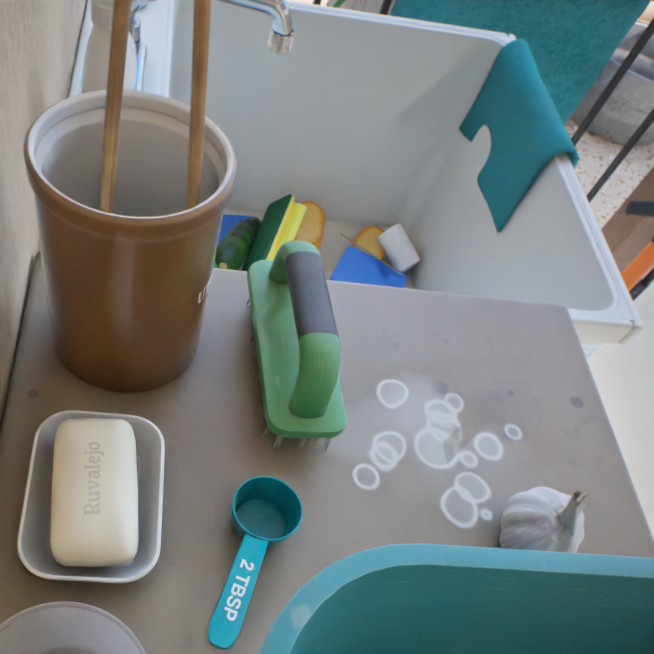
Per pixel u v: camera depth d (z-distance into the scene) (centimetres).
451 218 102.3
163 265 37.1
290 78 96.7
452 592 30.1
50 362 48.3
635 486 101.1
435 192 108.6
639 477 100.5
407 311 55.8
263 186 112.1
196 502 43.9
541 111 81.9
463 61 94.5
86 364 45.4
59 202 33.9
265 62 94.8
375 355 52.8
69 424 41.4
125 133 41.2
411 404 50.7
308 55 93.9
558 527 41.4
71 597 39.6
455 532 45.3
